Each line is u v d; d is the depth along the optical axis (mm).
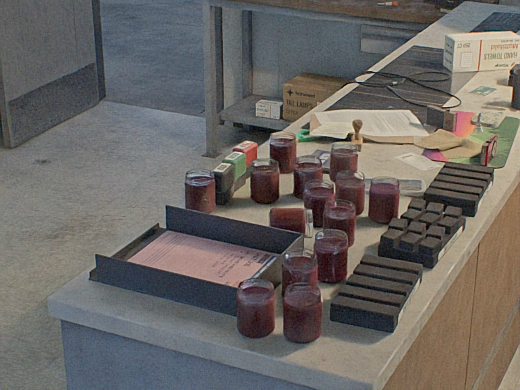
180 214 2077
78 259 4192
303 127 2713
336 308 1763
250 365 1694
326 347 1699
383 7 4585
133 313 1794
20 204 4699
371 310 1741
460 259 2022
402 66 3269
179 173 5076
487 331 2817
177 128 5694
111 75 6626
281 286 1894
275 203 2248
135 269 1846
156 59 6993
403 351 1736
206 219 2053
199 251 1999
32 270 4097
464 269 2383
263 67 5508
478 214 2208
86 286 1884
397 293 1809
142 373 1824
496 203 2267
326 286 1896
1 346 3567
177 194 4832
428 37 3622
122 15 8173
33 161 5200
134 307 1814
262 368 1685
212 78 5125
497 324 2948
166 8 8423
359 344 1709
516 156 2537
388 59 3347
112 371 1855
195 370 1765
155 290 1845
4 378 3384
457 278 2330
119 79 6546
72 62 5731
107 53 7117
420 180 2343
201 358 1749
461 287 2389
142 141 5493
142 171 5094
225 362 1715
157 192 4851
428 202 2216
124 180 4983
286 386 1691
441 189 2241
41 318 3748
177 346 1748
